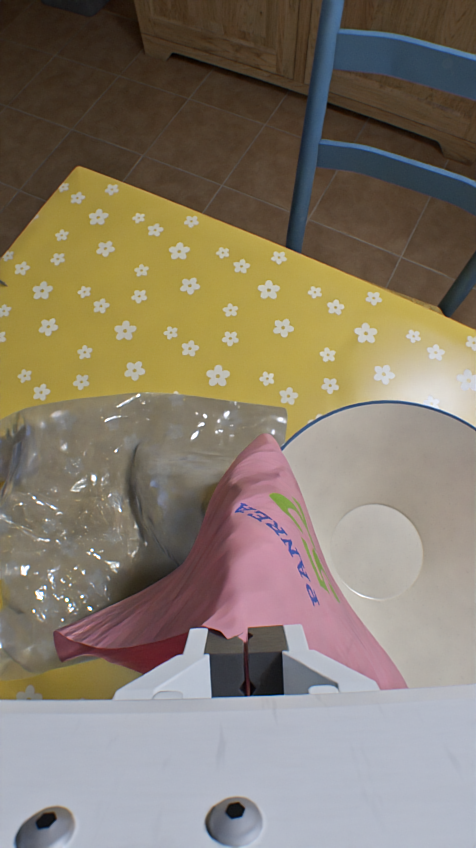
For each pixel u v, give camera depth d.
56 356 0.540
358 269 1.427
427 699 0.067
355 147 0.700
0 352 0.545
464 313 1.367
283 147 1.596
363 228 1.475
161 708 0.069
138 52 1.791
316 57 0.590
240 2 1.420
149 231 0.590
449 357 0.520
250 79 1.713
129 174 1.586
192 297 0.557
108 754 0.059
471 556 0.414
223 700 0.071
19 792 0.052
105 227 0.595
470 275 0.786
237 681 0.103
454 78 0.561
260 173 1.563
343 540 0.454
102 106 1.700
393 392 0.509
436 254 1.435
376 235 1.465
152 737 0.062
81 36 1.840
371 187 1.527
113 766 0.056
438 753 0.056
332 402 0.508
